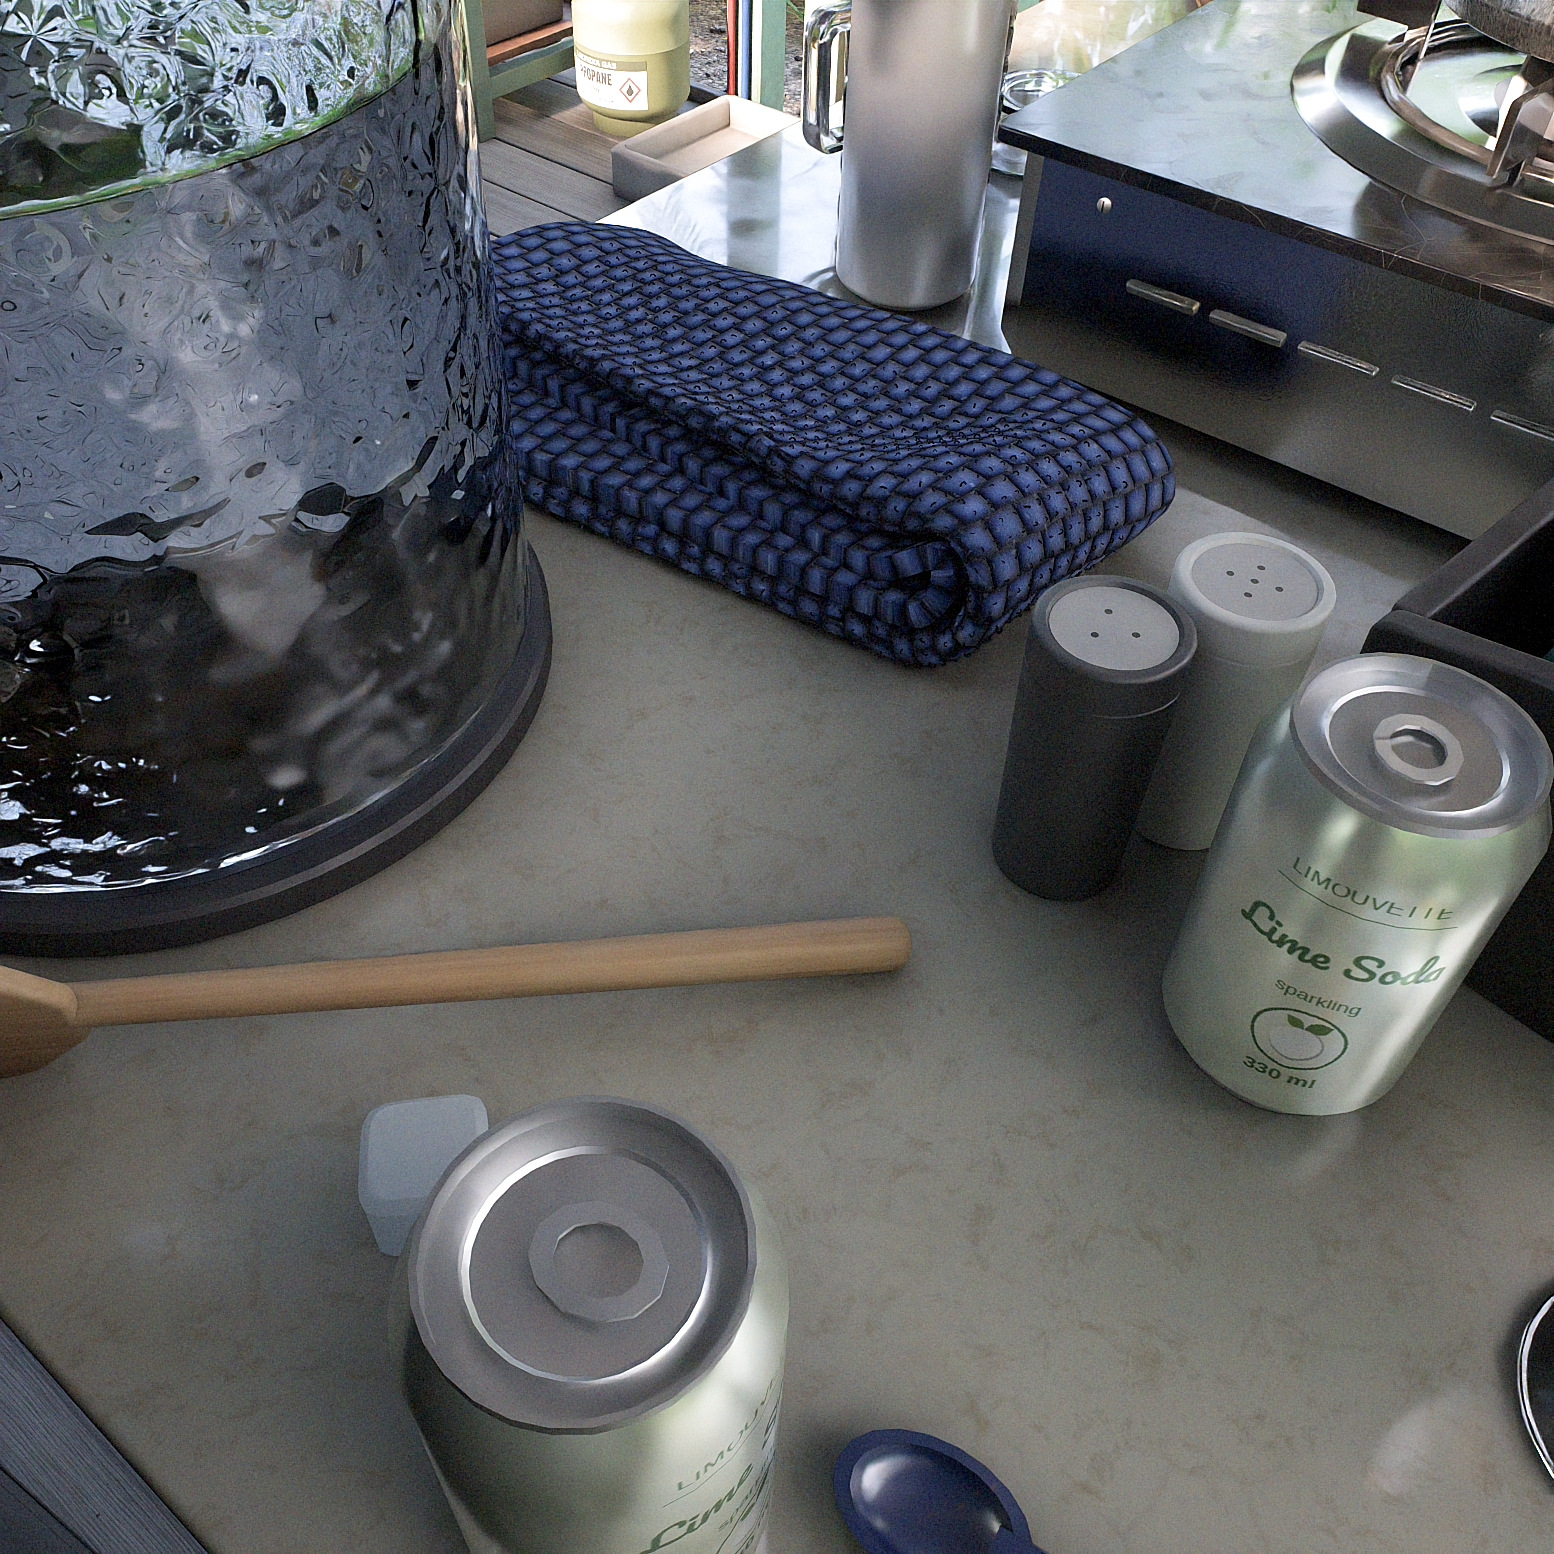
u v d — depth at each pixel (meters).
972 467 0.471
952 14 0.563
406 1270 0.227
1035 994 0.399
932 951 0.408
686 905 0.418
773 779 0.454
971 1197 0.356
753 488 0.514
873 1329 0.332
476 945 0.406
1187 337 0.556
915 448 0.493
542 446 0.542
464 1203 0.233
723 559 0.516
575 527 0.543
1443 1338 0.334
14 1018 0.339
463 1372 0.214
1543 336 0.473
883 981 0.400
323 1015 0.388
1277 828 0.312
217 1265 0.339
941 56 0.574
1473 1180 0.362
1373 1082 0.354
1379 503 0.567
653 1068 0.379
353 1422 0.315
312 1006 0.360
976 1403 0.321
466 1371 0.214
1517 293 0.466
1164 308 0.555
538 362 0.571
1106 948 0.410
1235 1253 0.347
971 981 0.401
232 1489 0.305
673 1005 0.393
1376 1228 0.353
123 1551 1.066
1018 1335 0.332
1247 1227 0.352
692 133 2.743
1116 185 0.539
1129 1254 0.346
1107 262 0.559
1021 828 0.408
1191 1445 0.316
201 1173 0.355
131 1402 0.316
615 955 0.376
